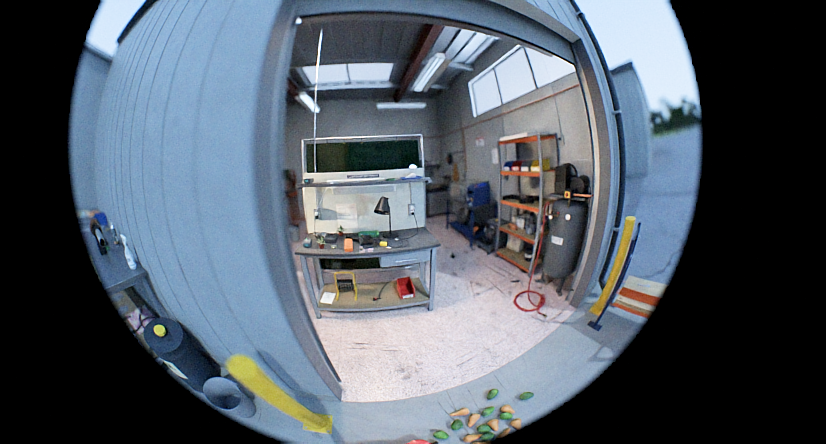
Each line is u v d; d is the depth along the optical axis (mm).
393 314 1341
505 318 920
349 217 1813
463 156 4163
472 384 324
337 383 396
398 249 1381
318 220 1772
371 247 1431
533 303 939
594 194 814
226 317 321
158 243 300
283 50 607
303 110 5232
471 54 3065
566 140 1474
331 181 1783
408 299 1394
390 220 1732
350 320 1238
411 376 531
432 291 1374
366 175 1882
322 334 985
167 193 360
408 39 2692
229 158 425
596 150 831
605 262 546
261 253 404
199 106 423
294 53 2746
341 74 3935
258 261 399
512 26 828
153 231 303
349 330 1088
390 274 2166
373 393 370
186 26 433
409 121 5548
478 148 3547
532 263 1404
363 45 2811
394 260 1382
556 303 753
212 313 305
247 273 385
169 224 341
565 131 1484
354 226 1807
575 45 860
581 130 1240
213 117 429
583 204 980
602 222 644
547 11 709
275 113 584
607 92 757
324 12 707
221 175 415
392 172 1915
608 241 612
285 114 5065
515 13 845
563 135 1514
